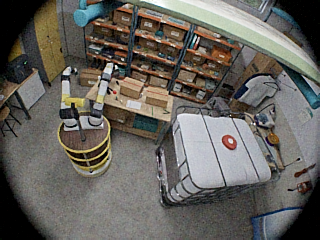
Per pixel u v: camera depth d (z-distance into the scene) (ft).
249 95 9.561
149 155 8.612
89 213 6.045
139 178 7.640
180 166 5.124
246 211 7.837
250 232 7.088
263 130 8.590
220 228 6.962
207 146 5.296
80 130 4.570
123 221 6.216
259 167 5.293
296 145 6.780
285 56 1.101
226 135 5.678
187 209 7.235
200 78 11.787
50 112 8.622
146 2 1.017
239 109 11.984
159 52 10.594
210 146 5.332
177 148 5.686
